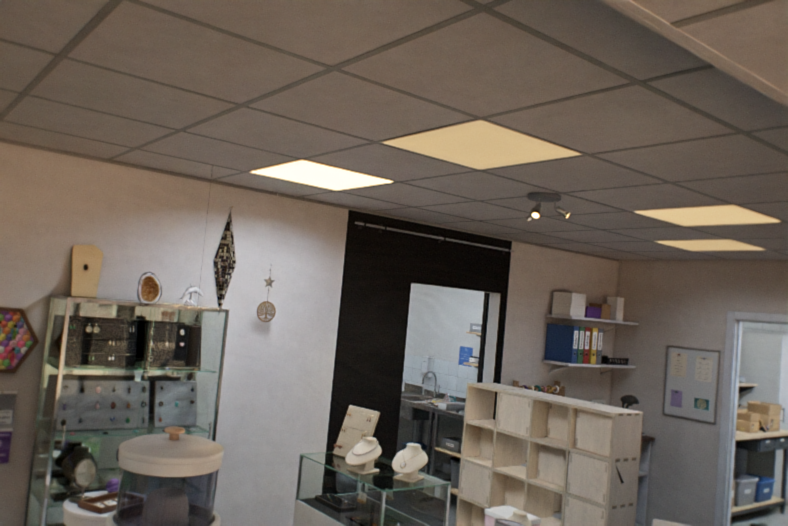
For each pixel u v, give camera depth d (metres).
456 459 6.854
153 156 3.570
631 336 6.517
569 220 4.464
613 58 1.718
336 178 3.724
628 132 2.350
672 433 6.093
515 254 5.793
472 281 5.488
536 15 1.516
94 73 2.234
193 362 3.574
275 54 1.908
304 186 4.080
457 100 2.169
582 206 3.896
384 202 4.415
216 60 2.002
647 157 2.666
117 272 3.812
